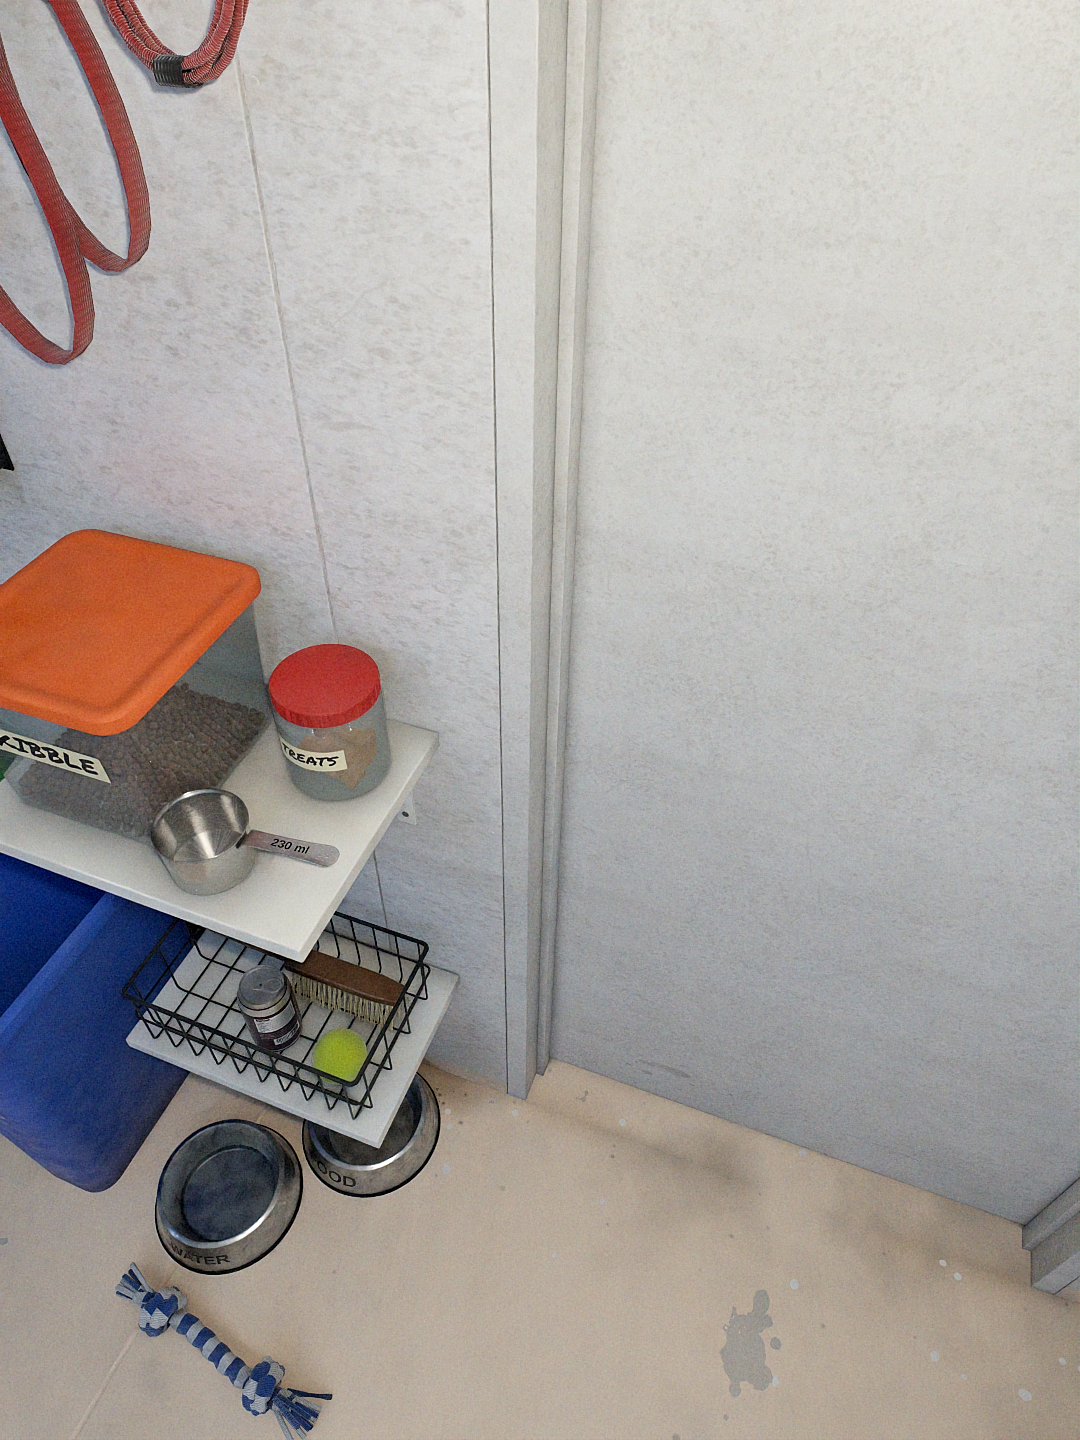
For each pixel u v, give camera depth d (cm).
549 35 52.1
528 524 72.7
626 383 70.5
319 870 80.8
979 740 80.4
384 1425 115.4
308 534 81.7
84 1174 128.4
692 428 71.0
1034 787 81.6
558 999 136.3
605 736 96.5
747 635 81.8
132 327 73.7
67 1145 120.8
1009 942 95.4
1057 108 50.9
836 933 104.2
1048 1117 112.9
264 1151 136.9
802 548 74.4
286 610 89.4
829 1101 128.4
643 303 66.1
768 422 68.6
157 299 71.1
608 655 89.1
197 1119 142.5
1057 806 82.0
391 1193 135.3
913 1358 121.1
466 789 97.9
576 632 88.6
